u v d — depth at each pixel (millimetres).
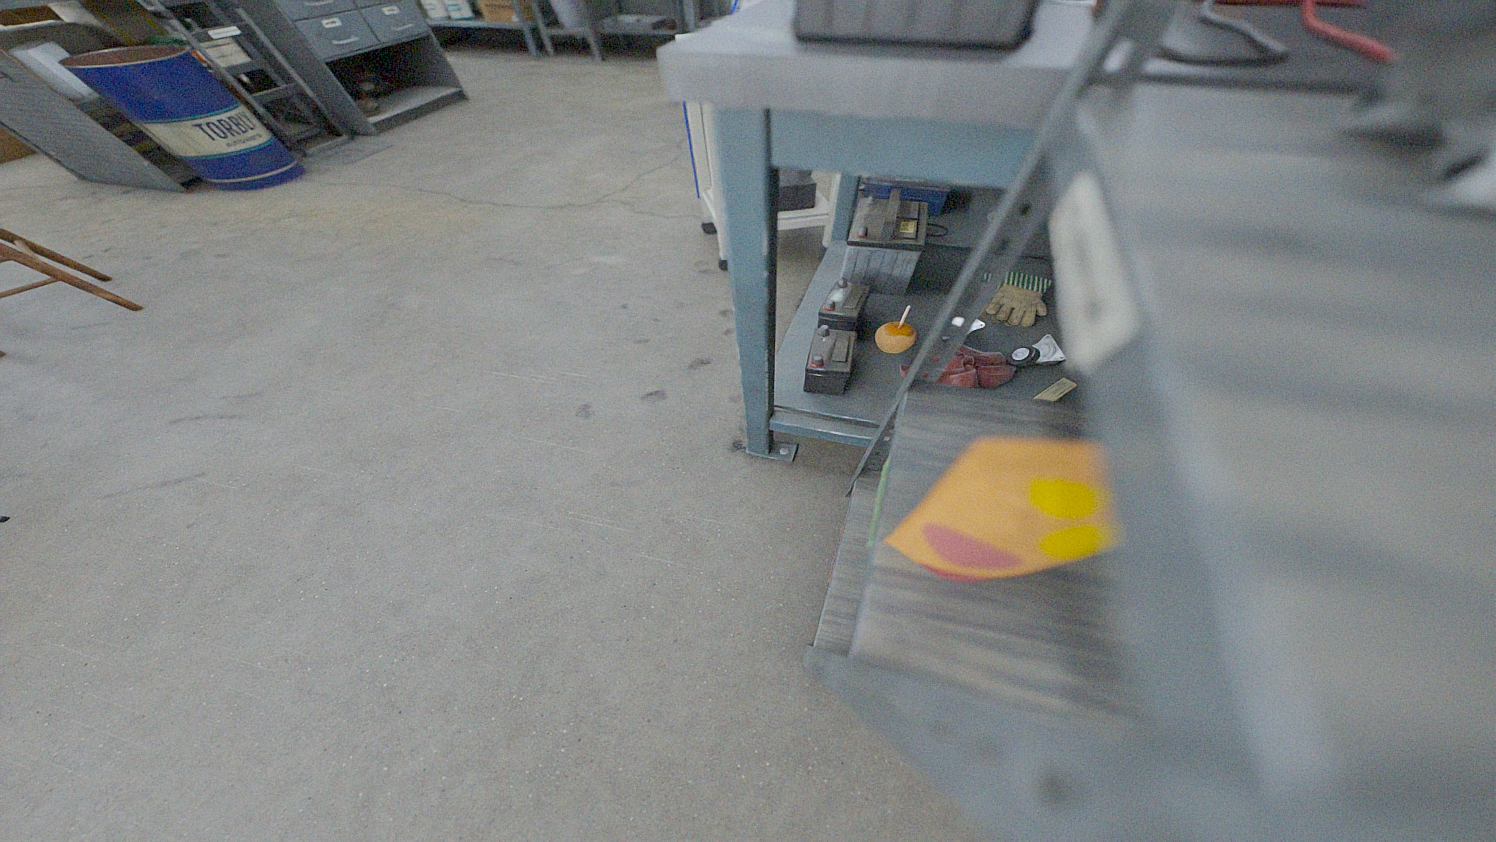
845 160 394
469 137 2508
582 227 1830
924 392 578
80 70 1632
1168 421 107
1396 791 60
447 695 771
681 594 878
